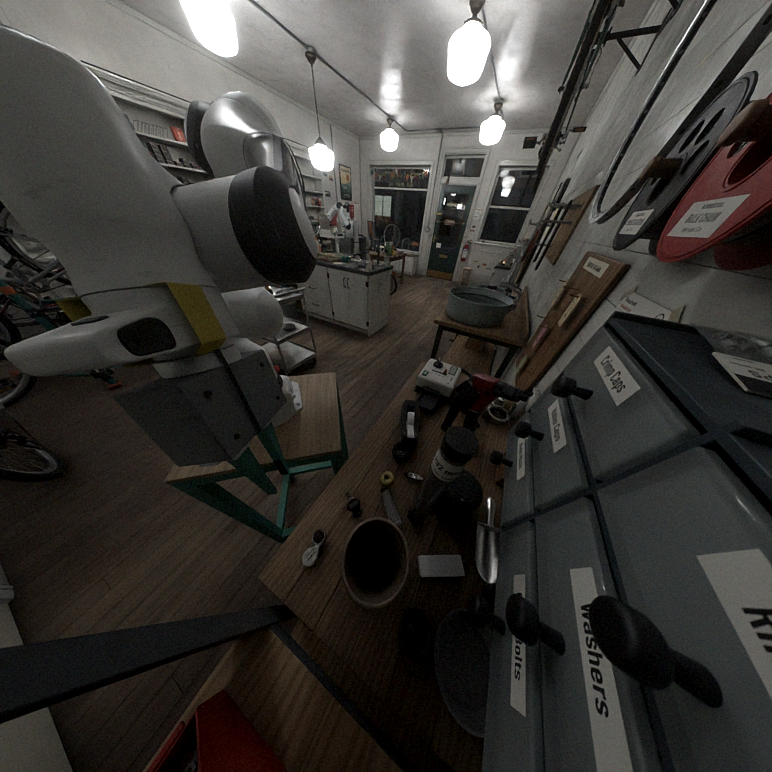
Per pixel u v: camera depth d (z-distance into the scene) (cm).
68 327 12.7
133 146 13.5
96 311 14.3
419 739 42.3
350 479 49.3
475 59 182.7
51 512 111.0
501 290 215.1
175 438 17.6
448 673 28.7
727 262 24.4
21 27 181.5
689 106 54.2
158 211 14.4
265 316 38.7
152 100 235.4
